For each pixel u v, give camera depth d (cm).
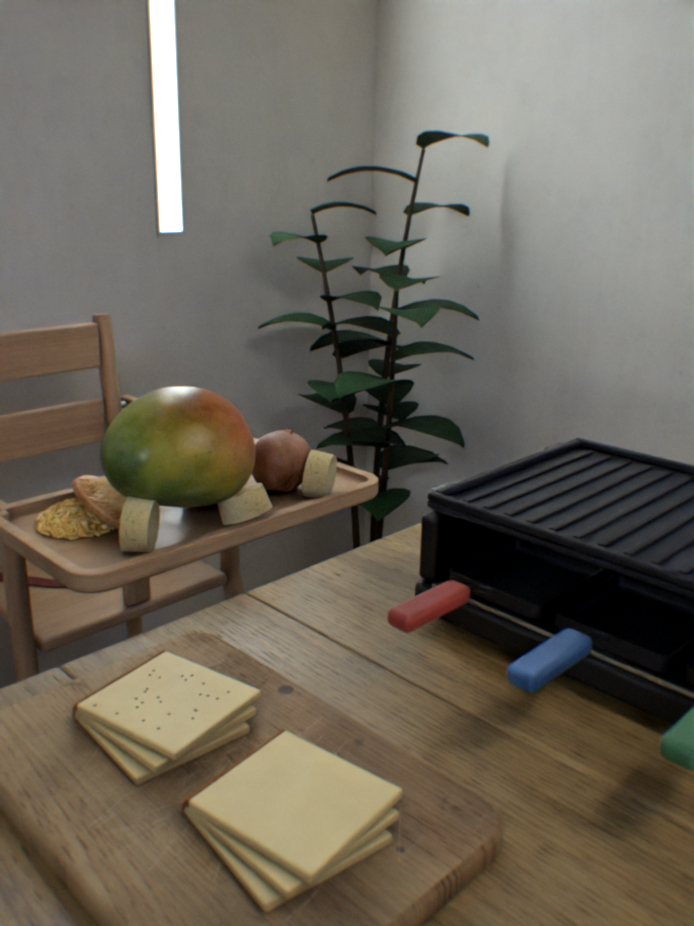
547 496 68.5
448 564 70.9
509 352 176.1
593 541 60.6
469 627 67.4
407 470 204.2
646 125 145.7
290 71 169.5
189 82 154.1
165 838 44.9
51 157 139.4
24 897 43.0
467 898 43.6
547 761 54.2
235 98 161.9
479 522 64.6
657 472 75.5
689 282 146.3
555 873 45.2
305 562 206.6
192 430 81.9
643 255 151.1
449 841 45.0
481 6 163.4
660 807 50.2
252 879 41.5
